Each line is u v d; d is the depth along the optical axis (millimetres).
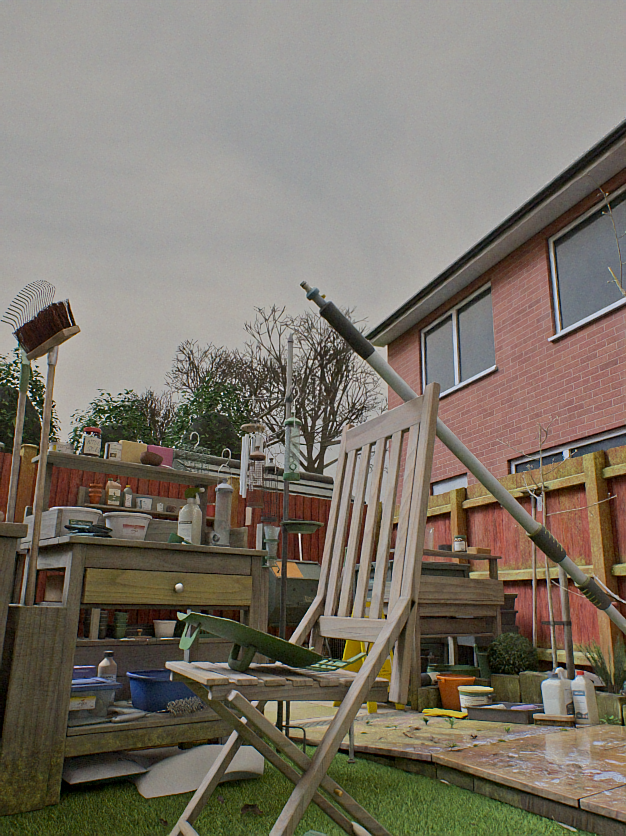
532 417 7208
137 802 1984
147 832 1745
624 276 6289
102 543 2163
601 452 4507
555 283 7168
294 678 1272
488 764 2199
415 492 1431
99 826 1795
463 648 5356
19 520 5017
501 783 2074
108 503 5321
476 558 4541
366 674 1263
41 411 11105
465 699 3542
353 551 1627
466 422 8401
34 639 1969
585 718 3046
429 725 3138
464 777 2211
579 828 1826
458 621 4284
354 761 2526
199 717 2282
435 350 9475
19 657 1933
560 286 7124
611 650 4148
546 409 7010
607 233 6559
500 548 5463
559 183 6711
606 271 6515
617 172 6420
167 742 2194
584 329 6612
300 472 9474
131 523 2566
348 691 1272
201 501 2944
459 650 5339
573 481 4695
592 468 4468
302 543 6738
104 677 2481
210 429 11858
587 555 4560
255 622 2495
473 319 8641
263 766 2275
